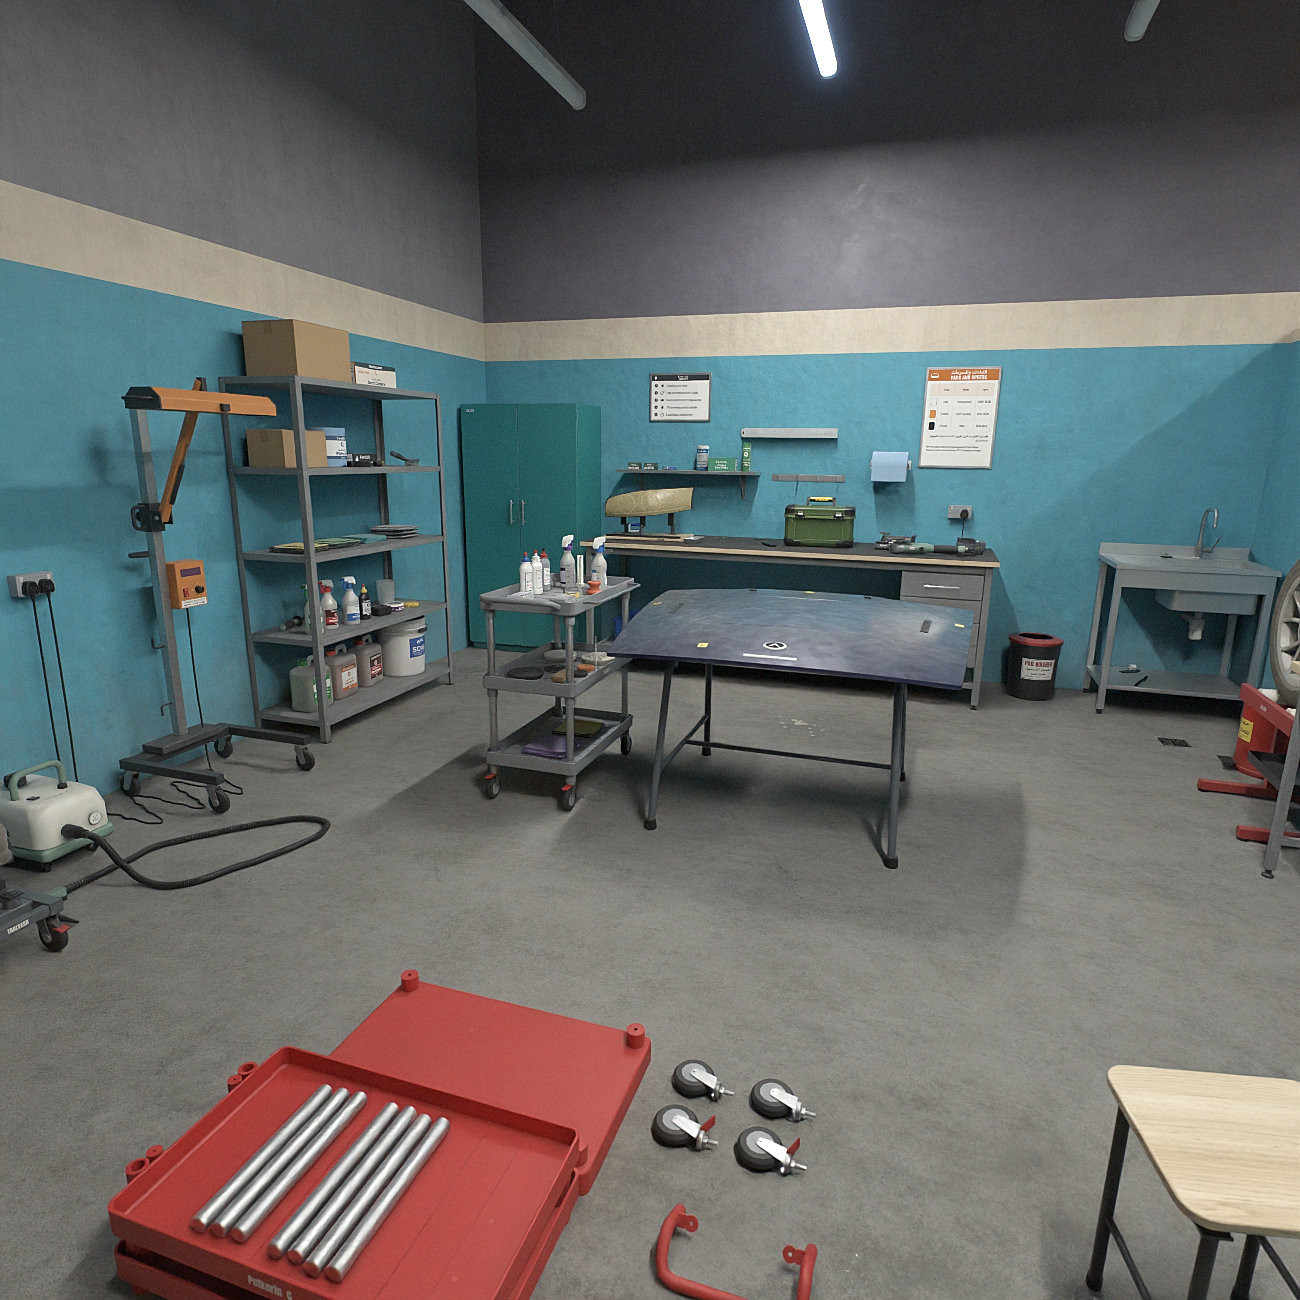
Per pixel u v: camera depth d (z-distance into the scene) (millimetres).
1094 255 4814
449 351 5715
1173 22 4464
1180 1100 1331
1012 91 4762
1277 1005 2277
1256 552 4823
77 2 3143
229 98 3829
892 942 2547
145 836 3167
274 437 3927
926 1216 1629
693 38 5230
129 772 3470
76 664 3369
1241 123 4469
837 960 2452
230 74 3822
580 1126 1764
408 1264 1369
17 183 2999
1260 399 4716
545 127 5645
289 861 2992
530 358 6051
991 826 3358
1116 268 4794
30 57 3003
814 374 5451
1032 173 4820
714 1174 1717
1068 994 2311
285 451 3935
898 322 5222
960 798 3630
